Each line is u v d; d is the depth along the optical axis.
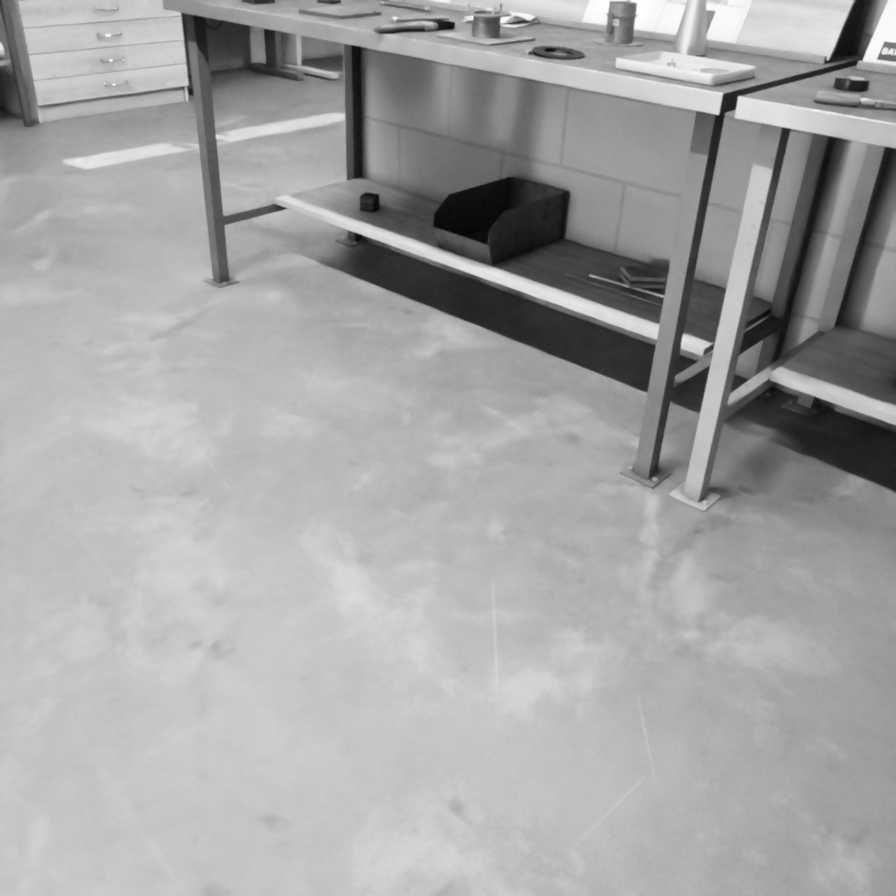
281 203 3.038
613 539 1.911
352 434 2.234
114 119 4.952
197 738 1.433
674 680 1.575
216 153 2.817
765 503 2.044
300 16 2.284
